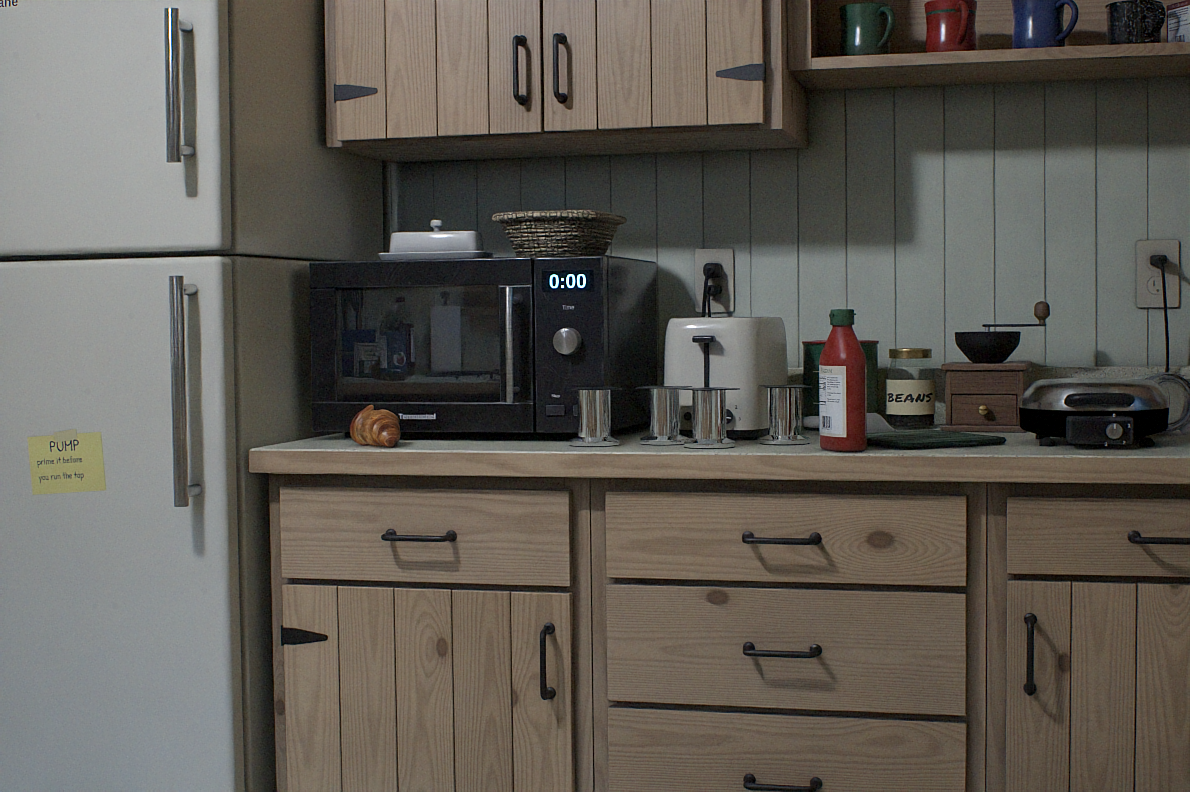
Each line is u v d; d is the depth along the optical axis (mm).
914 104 2924
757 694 2420
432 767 2550
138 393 2555
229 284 2543
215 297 2517
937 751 2359
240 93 2577
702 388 2498
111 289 2558
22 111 2583
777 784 2419
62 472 2594
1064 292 2876
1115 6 2665
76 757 2613
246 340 2599
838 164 2962
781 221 2991
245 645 2602
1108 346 2862
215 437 2526
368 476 2575
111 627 2586
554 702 2497
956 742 2352
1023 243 2890
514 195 3113
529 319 2639
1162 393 2431
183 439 2478
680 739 2451
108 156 2549
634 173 3054
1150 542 2236
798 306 2993
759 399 2622
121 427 2565
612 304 2663
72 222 2570
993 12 2872
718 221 3020
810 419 2712
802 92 2899
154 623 2567
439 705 2542
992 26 2874
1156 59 2615
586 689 2504
